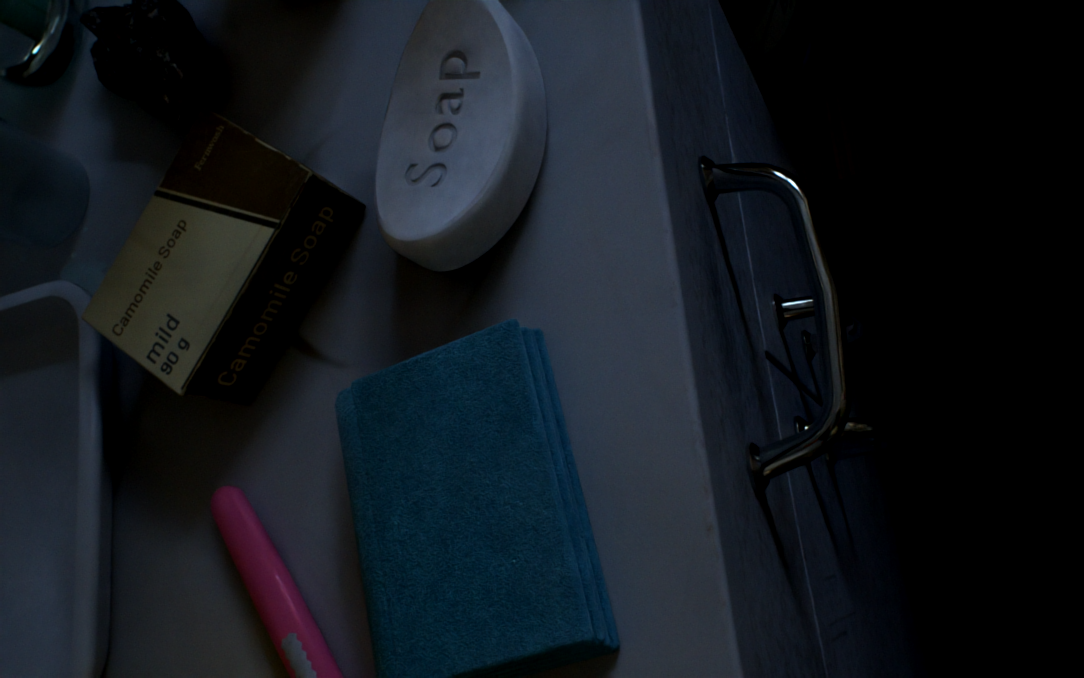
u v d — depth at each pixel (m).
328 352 0.339
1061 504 0.957
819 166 0.960
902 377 1.039
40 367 0.391
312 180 0.318
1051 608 0.944
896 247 1.070
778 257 0.572
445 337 0.320
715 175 0.396
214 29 0.396
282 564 0.323
